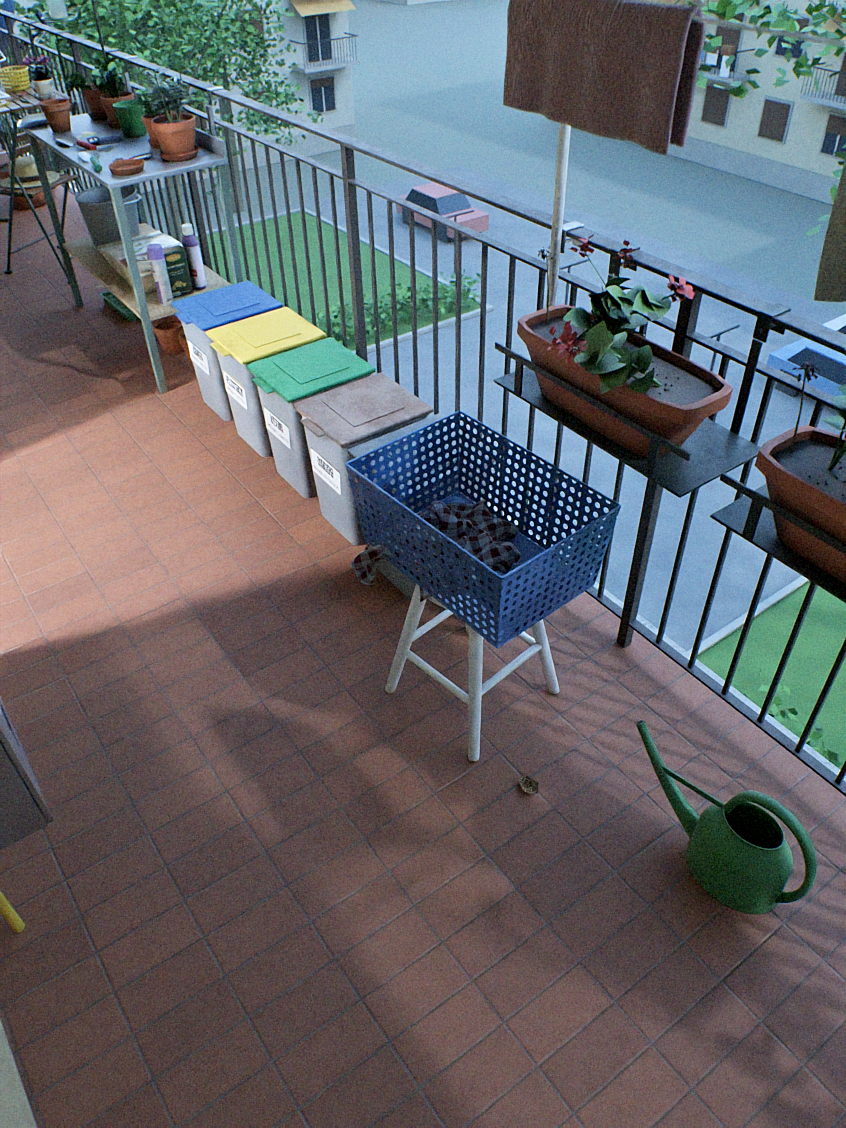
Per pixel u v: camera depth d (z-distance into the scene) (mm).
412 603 2017
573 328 1753
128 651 2363
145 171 2979
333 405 2527
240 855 1885
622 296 1632
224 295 3149
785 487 1337
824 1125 1453
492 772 2041
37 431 3251
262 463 3050
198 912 1785
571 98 1041
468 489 2330
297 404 2543
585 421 1709
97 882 1839
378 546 1932
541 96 1086
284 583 2564
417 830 1926
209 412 3326
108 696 2241
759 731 2113
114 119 3442
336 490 2571
